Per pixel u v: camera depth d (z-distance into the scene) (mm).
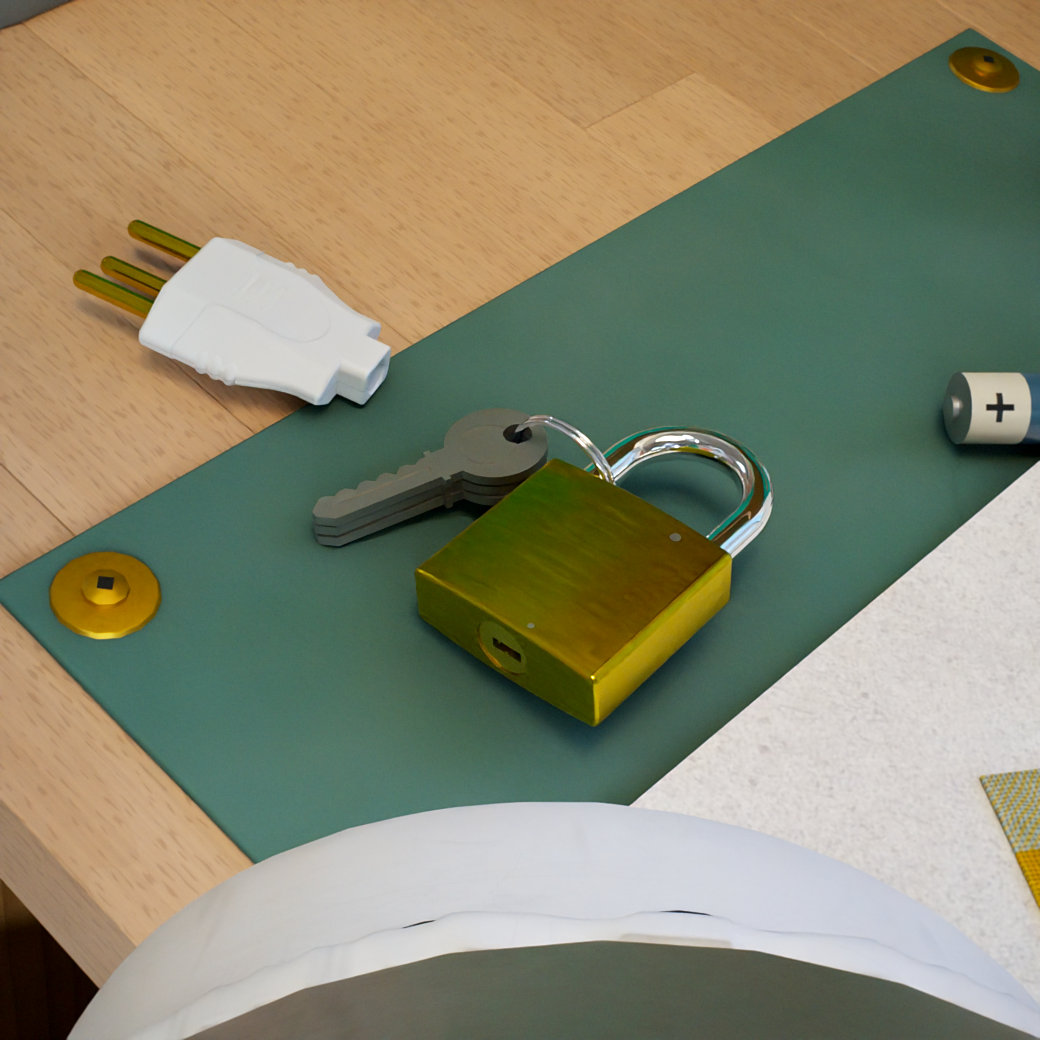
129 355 356
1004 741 322
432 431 353
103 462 337
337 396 355
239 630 314
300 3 443
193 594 318
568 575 306
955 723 323
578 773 306
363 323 355
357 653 315
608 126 431
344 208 396
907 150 440
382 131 415
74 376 350
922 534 356
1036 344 400
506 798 301
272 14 438
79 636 308
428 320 377
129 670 305
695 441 336
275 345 345
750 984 74
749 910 113
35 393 346
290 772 297
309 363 345
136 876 283
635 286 391
